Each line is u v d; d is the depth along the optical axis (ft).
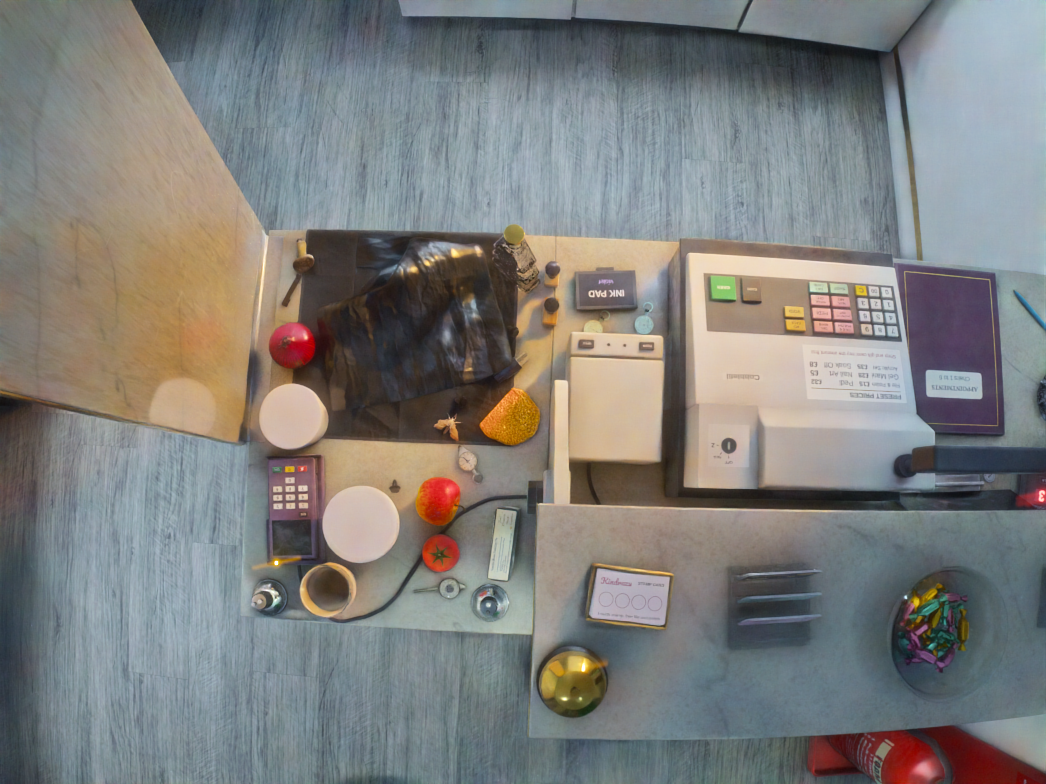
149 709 6.057
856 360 3.385
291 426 3.622
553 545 2.764
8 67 1.318
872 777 5.070
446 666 6.123
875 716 2.676
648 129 6.708
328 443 3.861
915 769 4.576
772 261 3.554
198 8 6.902
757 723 2.678
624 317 3.942
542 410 3.882
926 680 2.691
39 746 5.993
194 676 6.099
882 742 5.064
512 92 6.754
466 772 6.008
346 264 3.975
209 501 6.290
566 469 2.994
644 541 2.766
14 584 6.185
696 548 2.762
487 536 3.802
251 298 3.778
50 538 6.242
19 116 1.400
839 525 2.771
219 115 6.740
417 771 6.008
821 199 6.629
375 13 6.870
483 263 3.920
